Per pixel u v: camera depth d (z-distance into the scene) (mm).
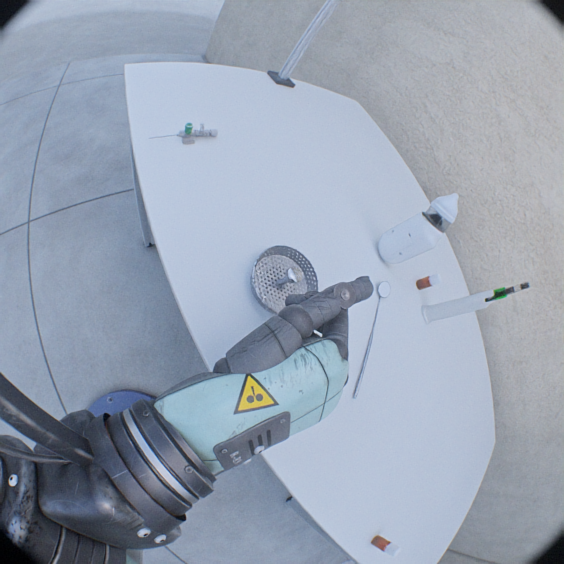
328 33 652
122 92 1027
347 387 251
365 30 529
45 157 681
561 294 351
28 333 521
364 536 182
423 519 241
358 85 708
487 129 417
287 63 378
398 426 274
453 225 649
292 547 689
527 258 445
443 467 309
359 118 570
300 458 195
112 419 66
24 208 593
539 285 421
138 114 219
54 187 706
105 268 793
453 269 554
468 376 450
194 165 241
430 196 687
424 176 676
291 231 281
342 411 238
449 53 367
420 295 397
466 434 389
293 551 677
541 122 254
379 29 486
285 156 324
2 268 488
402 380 304
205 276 212
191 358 879
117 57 1064
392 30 454
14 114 515
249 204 262
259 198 273
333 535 168
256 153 296
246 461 90
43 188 667
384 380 285
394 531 204
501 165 430
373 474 228
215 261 221
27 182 609
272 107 361
